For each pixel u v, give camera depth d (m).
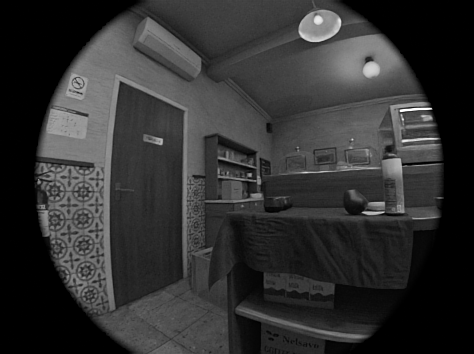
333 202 0.833
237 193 2.260
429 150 0.634
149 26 1.474
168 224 1.865
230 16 1.784
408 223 0.402
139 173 1.621
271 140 4.702
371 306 0.602
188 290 1.715
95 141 1.284
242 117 3.384
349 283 0.463
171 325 1.181
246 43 2.193
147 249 1.634
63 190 1.078
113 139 1.423
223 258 0.640
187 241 2.054
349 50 2.216
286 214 0.625
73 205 1.131
